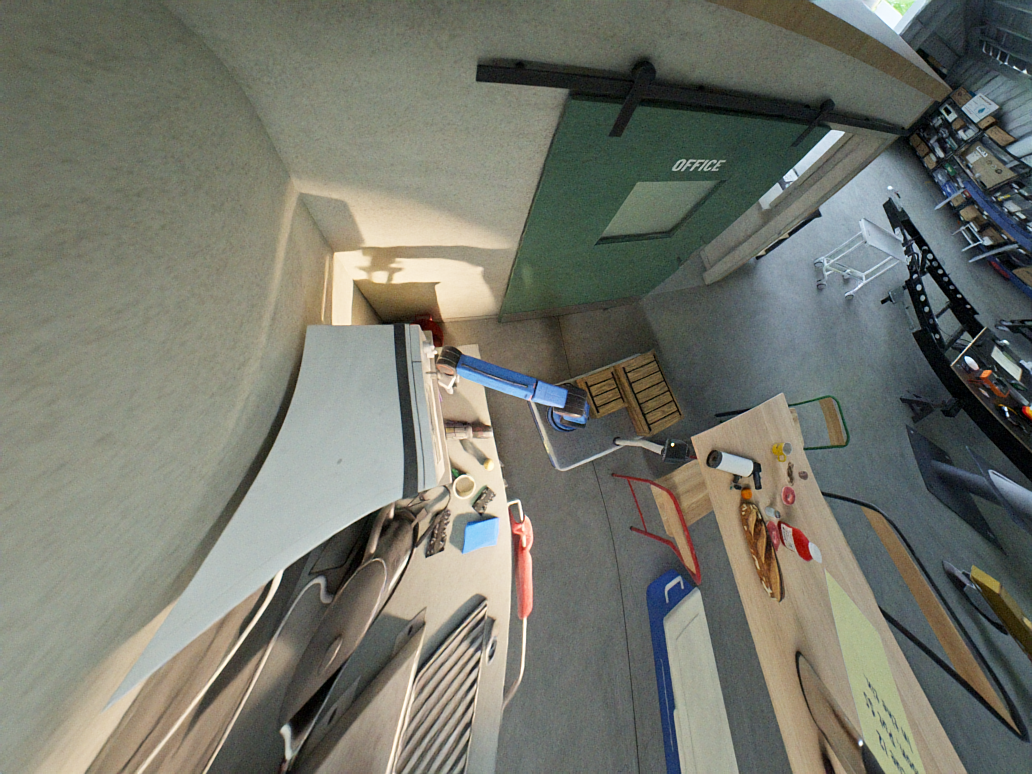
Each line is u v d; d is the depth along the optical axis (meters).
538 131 0.989
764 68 1.015
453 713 0.830
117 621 0.532
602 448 1.801
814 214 2.904
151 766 0.658
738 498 1.420
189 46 0.478
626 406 1.917
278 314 0.697
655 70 0.850
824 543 1.412
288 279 0.768
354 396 0.712
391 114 0.791
